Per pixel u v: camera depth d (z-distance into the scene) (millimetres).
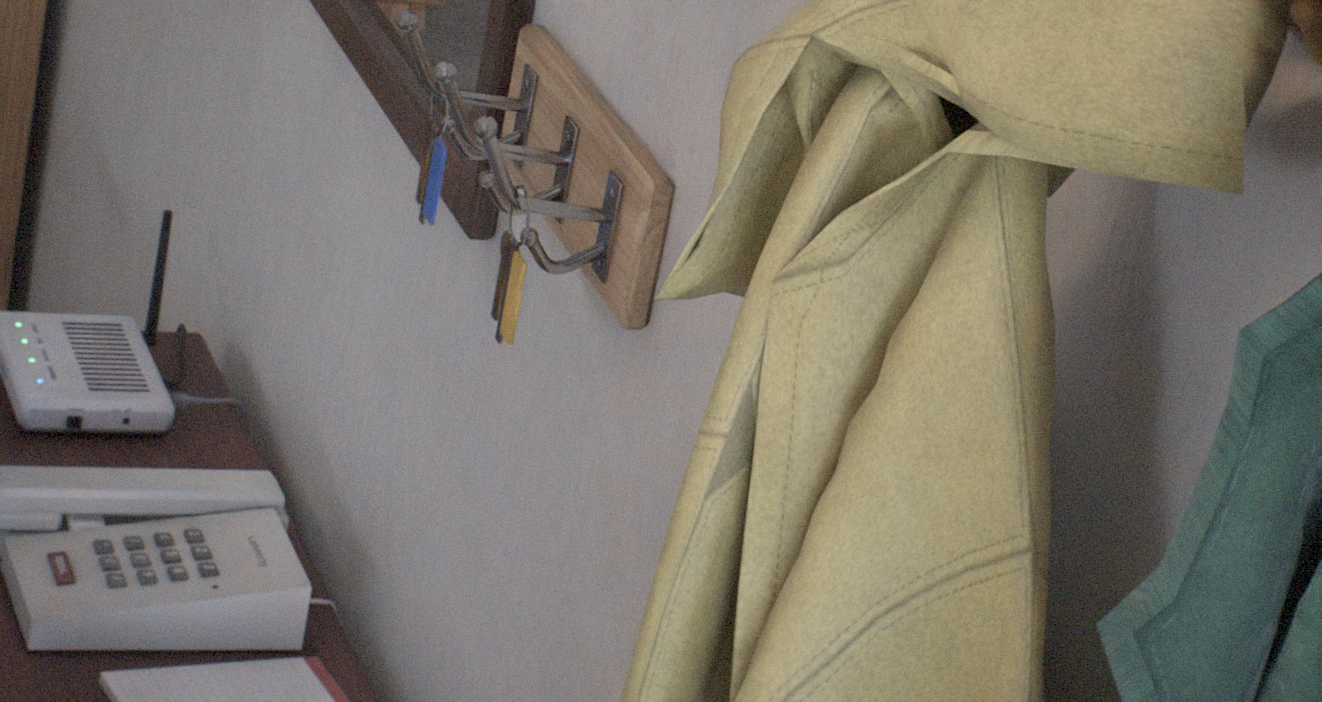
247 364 2865
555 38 2225
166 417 2711
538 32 2220
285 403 2754
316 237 2699
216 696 2362
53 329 2794
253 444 2744
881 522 1449
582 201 2109
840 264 1467
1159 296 1505
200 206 3034
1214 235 1466
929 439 1439
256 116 2880
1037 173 1428
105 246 3362
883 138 1479
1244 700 1146
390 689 2468
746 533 1486
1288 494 1153
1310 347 1162
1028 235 1426
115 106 3355
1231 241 1453
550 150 2129
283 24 2819
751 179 1531
